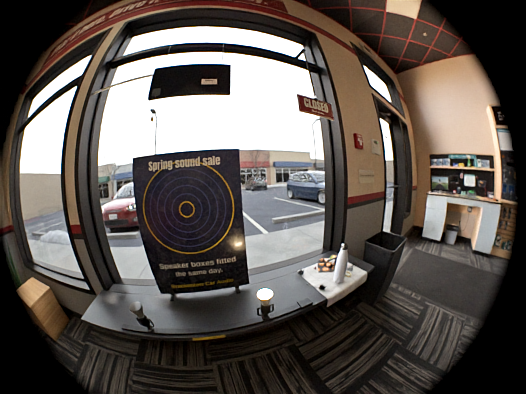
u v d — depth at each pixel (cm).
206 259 70.6
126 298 51.3
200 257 69.5
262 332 84.1
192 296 68.0
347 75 98.6
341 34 97.1
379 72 142.1
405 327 43.2
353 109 101.5
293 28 77.9
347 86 98.4
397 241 94.3
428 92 105.6
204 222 68.9
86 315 22.3
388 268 76.5
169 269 64.2
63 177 35.1
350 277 74.0
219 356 59.6
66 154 35.0
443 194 111.8
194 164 64.9
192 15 51.0
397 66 134.1
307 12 78.1
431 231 133.4
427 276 77.1
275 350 65.9
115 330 26.7
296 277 85.5
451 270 54.5
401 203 166.1
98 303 35.9
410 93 150.4
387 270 76.9
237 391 32.3
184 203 65.0
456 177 94.2
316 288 71.6
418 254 122.7
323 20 86.4
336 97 92.3
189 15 49.9
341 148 97.3
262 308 51.0
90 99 37.2
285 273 91.4
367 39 106.3
